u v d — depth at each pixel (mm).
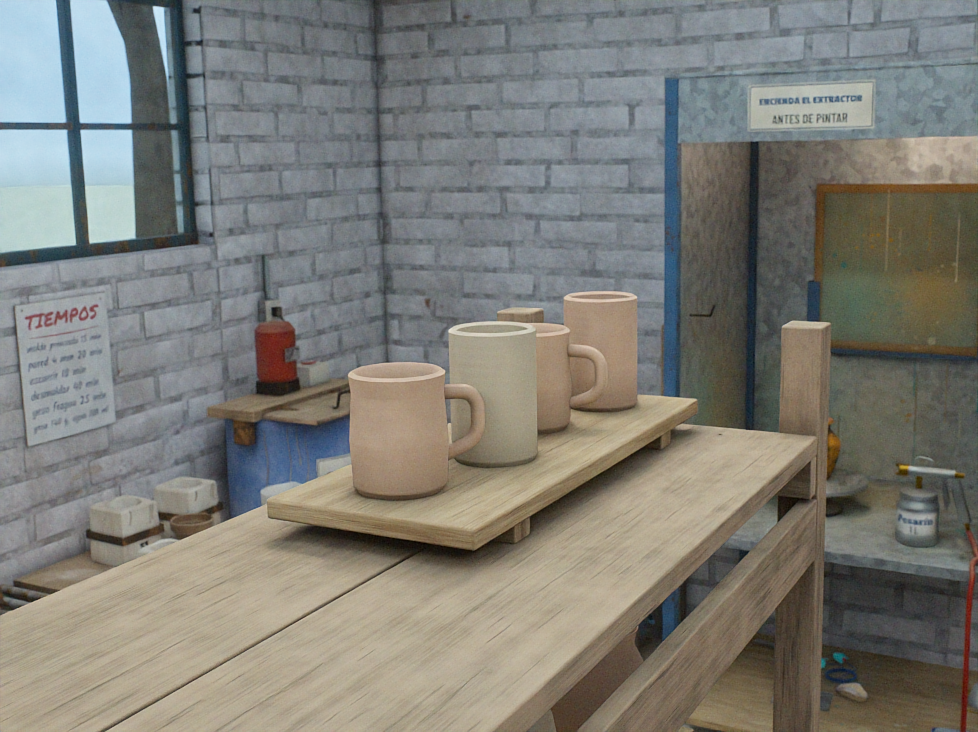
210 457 3668
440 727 678
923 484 3606
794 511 1296
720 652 1050
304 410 3423
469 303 4283
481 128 4143
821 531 1369
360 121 4244
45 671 763
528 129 4060
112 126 3336
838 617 3829
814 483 1331
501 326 1134
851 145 3550
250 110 3731
